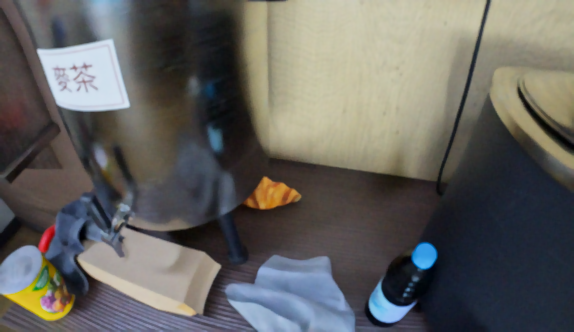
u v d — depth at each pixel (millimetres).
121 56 201
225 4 219
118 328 358
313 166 614
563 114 184
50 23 177
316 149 593
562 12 308
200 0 202
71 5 166
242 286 355
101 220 267
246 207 536
